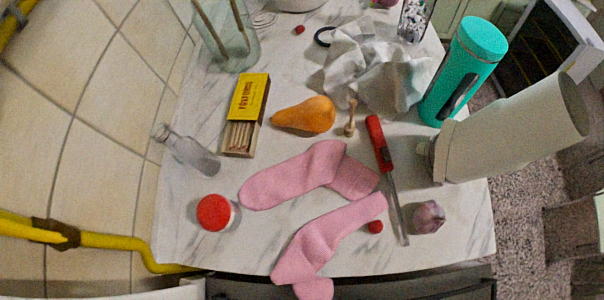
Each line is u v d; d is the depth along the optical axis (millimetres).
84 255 181
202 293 347
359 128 420
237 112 425
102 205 229
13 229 73
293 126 406
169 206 358
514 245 974
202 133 452
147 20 310
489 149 215
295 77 481
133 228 284
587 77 1347
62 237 128
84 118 207
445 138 289
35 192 129
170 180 369
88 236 178
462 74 266
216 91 491
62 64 163
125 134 285
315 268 328
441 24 1379
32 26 107
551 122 134
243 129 426
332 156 388
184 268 360
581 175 1014
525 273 884
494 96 1375
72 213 178
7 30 68
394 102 424
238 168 414
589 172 1000
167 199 355
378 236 344
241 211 378
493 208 1089
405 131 409
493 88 1402
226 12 605
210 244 363
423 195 360
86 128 211
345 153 403
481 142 225
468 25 228
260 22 572
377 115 422
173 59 404
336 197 376
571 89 121
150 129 345
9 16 65
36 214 126
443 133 292
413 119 416
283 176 396
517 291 852
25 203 114
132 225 282
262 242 359
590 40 504
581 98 122
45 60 137
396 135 407
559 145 136
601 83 1133
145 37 313
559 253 858
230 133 428
